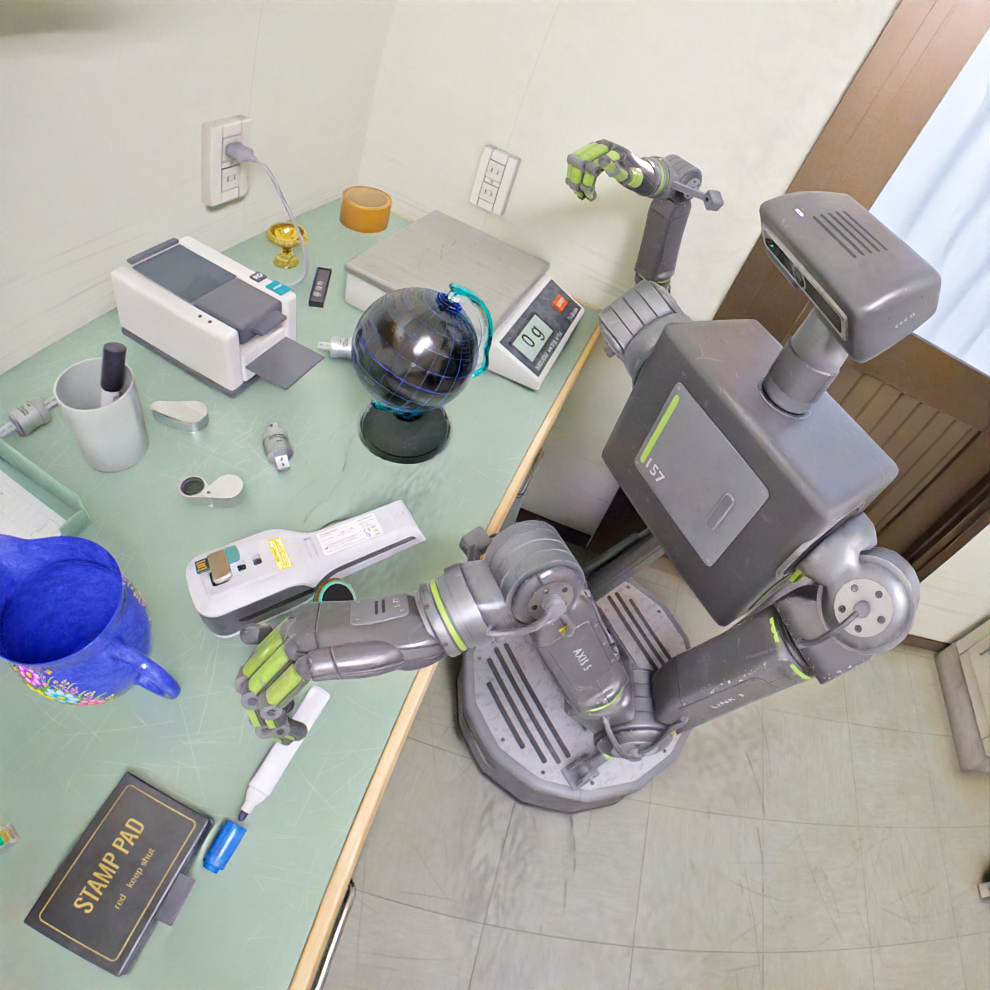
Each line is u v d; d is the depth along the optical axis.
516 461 0.637
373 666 0.264
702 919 0.810
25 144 0.257
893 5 0.753
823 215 0.457
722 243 0.972
